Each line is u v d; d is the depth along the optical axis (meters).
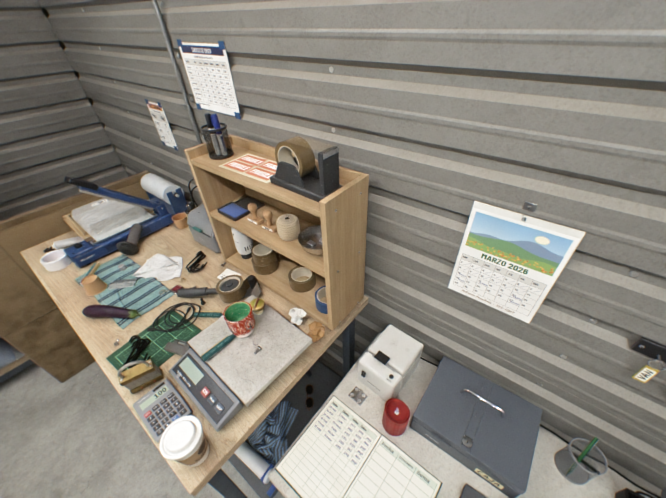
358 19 0.646
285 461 0.851
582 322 0.703
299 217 1.094
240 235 1.202
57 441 1.591
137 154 1.925
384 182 0.828
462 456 0.816
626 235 0.551
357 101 0.750
